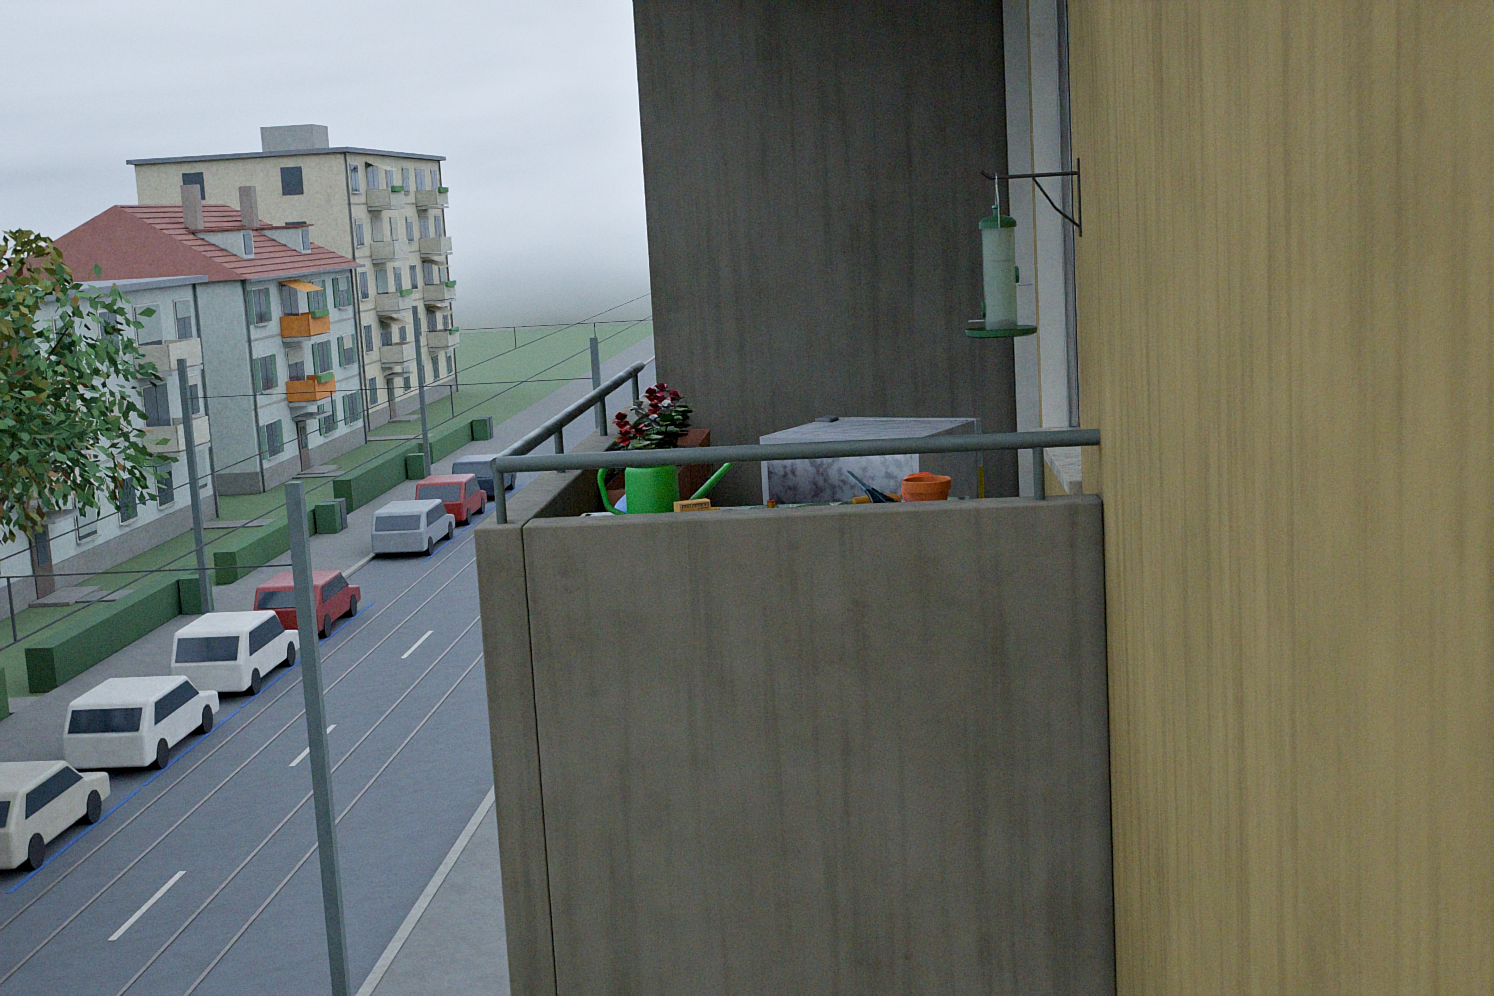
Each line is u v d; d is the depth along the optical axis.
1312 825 1.946
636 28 5.991
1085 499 3.743
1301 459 1.921
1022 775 3.815
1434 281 1.433
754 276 6.086
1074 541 3.733
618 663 3.839
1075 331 5.011
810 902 3.889
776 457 3.786
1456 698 1.424
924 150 5.986
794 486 5.233
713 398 6.158
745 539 3.780
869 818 3.852
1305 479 1.907
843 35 5.948
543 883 3.924
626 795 3.881
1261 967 2.264
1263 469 2.118
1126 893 3.623
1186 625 2.728
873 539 3.761
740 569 3.790
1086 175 3.757
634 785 3.877
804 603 3.791
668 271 6.104
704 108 6.015
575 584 3.819
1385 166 1.556
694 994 3.938
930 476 3.984
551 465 3.819
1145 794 3.273
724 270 6.090
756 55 5.977
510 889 3.931
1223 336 2.329
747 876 3.890
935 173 5.995
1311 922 1.972
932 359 6.087
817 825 3.862
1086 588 3.746
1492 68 1.277
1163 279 2.800
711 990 3.934
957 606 3.770
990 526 3.740
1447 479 1.422
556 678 3.853
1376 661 1.657
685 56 5.993
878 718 3.818
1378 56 1.562
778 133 6.010
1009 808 3.827
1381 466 1.611
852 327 6.090
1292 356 1.941
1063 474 4.222
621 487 5.122
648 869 3.903
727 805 3.869
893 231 6.033
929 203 6.011
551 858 3.914
